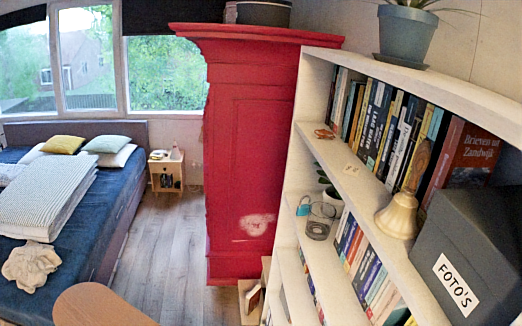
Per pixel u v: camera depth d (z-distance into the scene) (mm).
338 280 657
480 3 441
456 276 260
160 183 3128
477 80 498
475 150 359
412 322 400
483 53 468
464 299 239
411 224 400
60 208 1608
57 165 2117
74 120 2859
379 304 515
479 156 366
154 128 3083
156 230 2654
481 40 466
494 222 247
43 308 1101
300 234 816
